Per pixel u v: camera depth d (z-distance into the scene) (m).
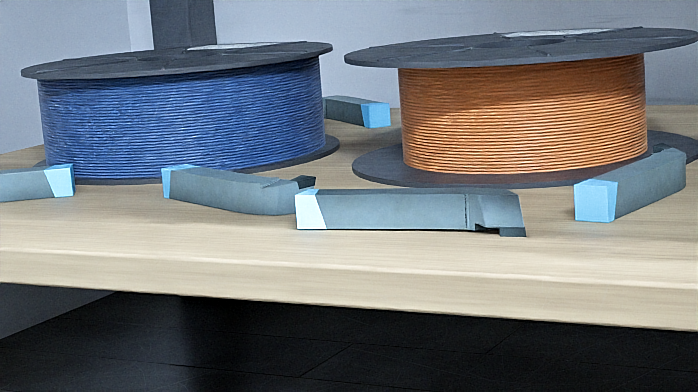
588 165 0.703
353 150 0.845
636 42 0.702
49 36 1.118
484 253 0.537
